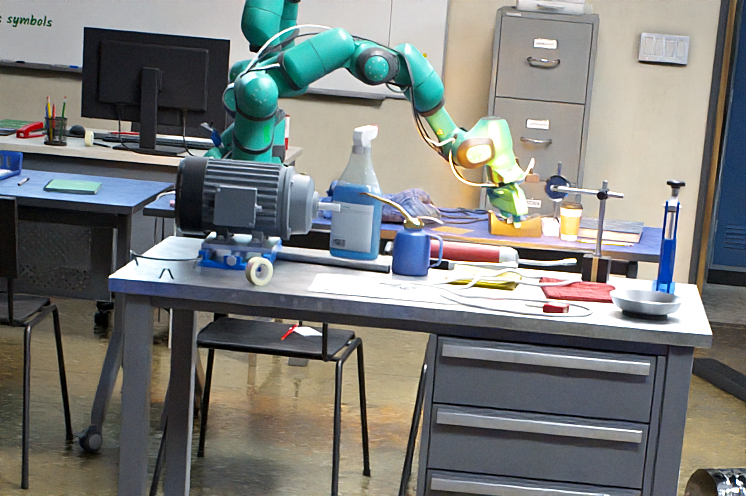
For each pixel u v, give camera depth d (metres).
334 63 5.401
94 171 7.086
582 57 7.864
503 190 5.678
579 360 3.891
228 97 5.626
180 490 4.563
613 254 5.625
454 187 8.745
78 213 5.998
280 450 6.103
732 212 9.906
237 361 7.305
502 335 3.925
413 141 8.704
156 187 6.129
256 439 6.210
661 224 8.721
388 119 8.687
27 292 6.256
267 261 3.953
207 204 4.168
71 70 8.657
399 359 7.581
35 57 8.714
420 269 4.224
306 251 4.432
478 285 4.152
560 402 3.945
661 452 3.954
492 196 5.774
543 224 5.868
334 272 4.187
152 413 6.427
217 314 7.949
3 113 8.804
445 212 6.120
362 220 4.340
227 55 7.072
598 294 4.159
